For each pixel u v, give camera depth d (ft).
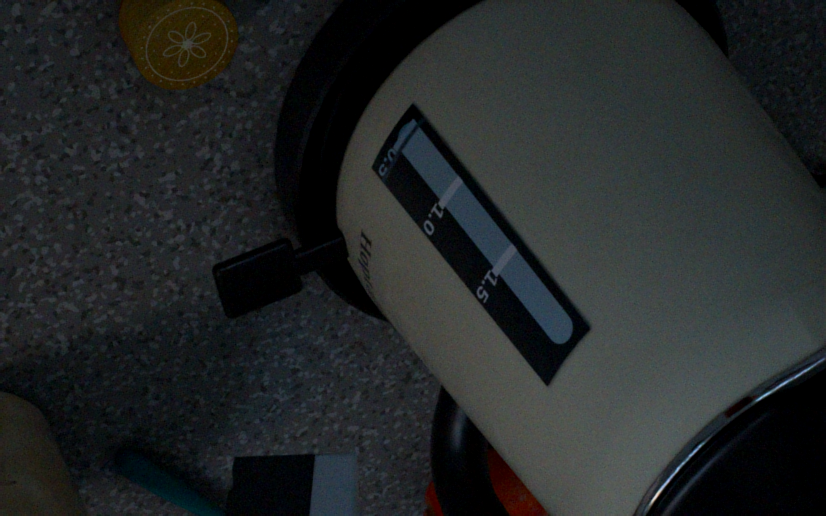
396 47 1.821
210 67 1.744
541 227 1.622
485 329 1.657
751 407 1.439
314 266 1.913
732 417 1.439
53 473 1.926
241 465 0.623
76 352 2.028
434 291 1.727
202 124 1.888
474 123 1.715
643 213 1.581
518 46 1.743
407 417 2.362
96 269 1.958
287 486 0.609
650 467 1.478
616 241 1.574
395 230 1.778
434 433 2.085
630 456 1.496
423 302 1.752
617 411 1.512
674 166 1.612
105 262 1.957
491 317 1.645
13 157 1.809
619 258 1.564
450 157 1.717
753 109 1.739
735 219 1.563
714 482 1.447
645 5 1.812
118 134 1.849
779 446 1.446
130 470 2.147
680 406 1.472
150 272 1.996
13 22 1.702
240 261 1.865
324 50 1.846
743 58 2.179
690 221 1.565
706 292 1.513
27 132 1.796
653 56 1.730
